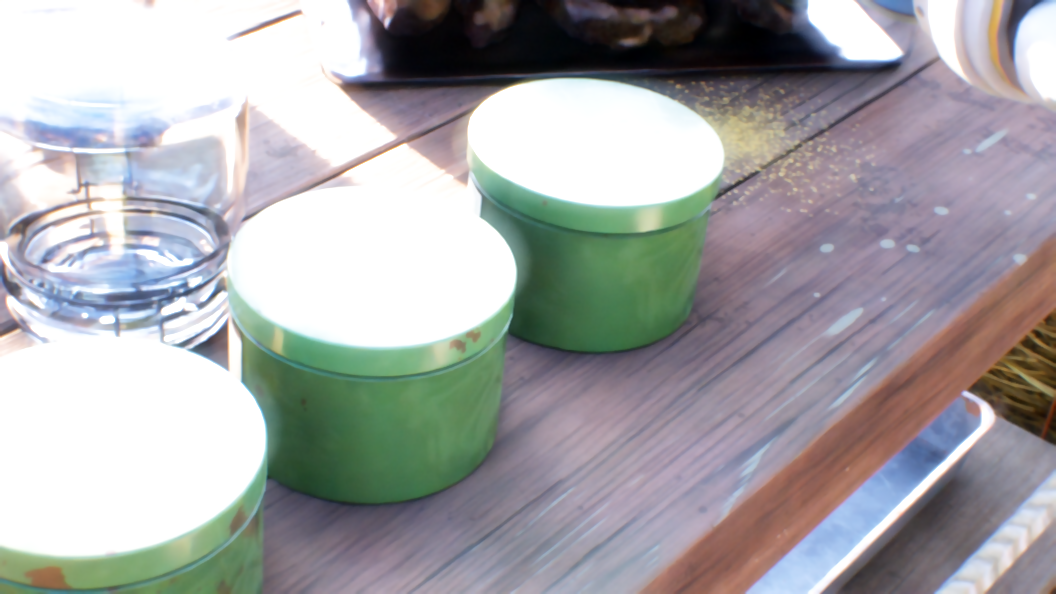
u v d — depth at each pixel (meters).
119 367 0.531
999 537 0.702
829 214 0.788
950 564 1.515
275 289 0.574
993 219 0.799
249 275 0.580
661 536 0.595
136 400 0.519
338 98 0.836
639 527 0.598
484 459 0.620
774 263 0.749
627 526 0.597
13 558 0.463
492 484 0.609
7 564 0.465
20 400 0.514
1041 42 0.489
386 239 0.606
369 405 0.567
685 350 0.688
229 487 0.490
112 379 0.526
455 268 0.595
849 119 0.869
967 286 0.748
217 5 0.909
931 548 1.530
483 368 0.586
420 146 0.805
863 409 0.678
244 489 0.491
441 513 0.594
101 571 0.466
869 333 0.711
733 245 0.758
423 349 0.558
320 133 0.805
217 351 0.659
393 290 0.581
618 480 0.618
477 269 0.596
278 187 0.762
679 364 0.680
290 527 0.581
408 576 0.567
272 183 0.764
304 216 0.614
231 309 0.586
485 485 0.608
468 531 0.588
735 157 0.823
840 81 0.905
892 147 0.848
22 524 0.470
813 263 0.752
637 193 0.647
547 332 0.676
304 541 0.576
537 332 0.677
